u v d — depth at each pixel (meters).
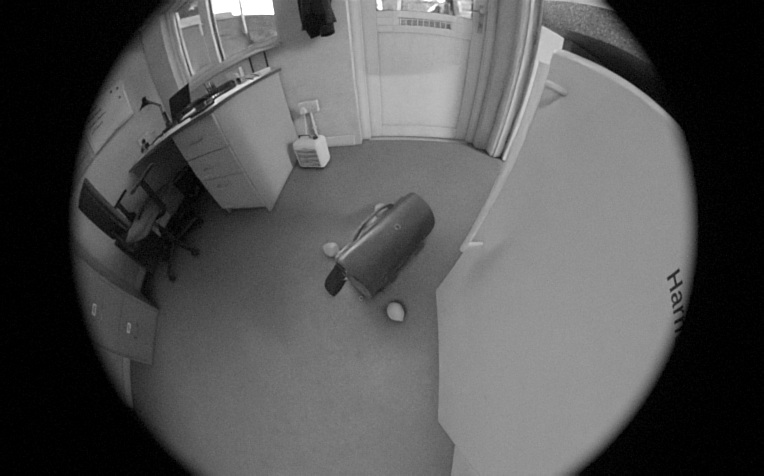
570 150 0.117
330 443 0.395
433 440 0.399
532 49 0.579
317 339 0.671
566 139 0.119
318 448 0.372
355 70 1.016
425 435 0.418
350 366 0.609
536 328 0.160
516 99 0.911
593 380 0.052
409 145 1.416
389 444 0.401
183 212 1.094
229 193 0.908
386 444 0.401
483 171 1.227
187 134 0.535
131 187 0.606
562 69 0.088
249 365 0.569
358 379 0.578
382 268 0.606
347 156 1.357
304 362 0.610
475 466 0.128
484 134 1.287
